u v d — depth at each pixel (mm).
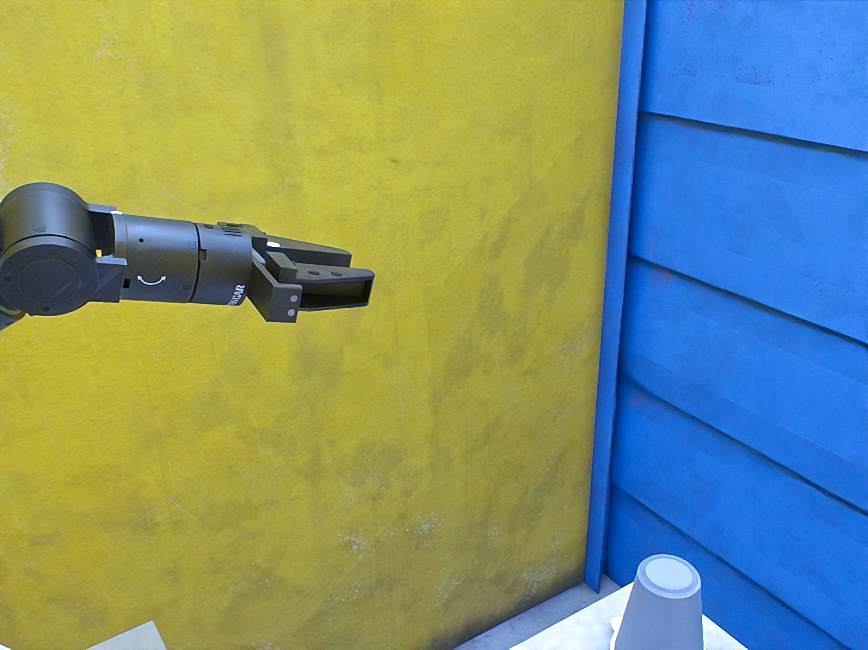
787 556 1630
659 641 798
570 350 1832
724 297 1596
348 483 1614
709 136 1523
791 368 1502
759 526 1674
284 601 1630
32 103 1085
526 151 1567
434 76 1401
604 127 1654
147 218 539
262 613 1610
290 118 1287
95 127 1138
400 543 1751
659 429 1862
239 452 1451
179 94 1183
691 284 1661
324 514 1608
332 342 1477
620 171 1689
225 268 550
